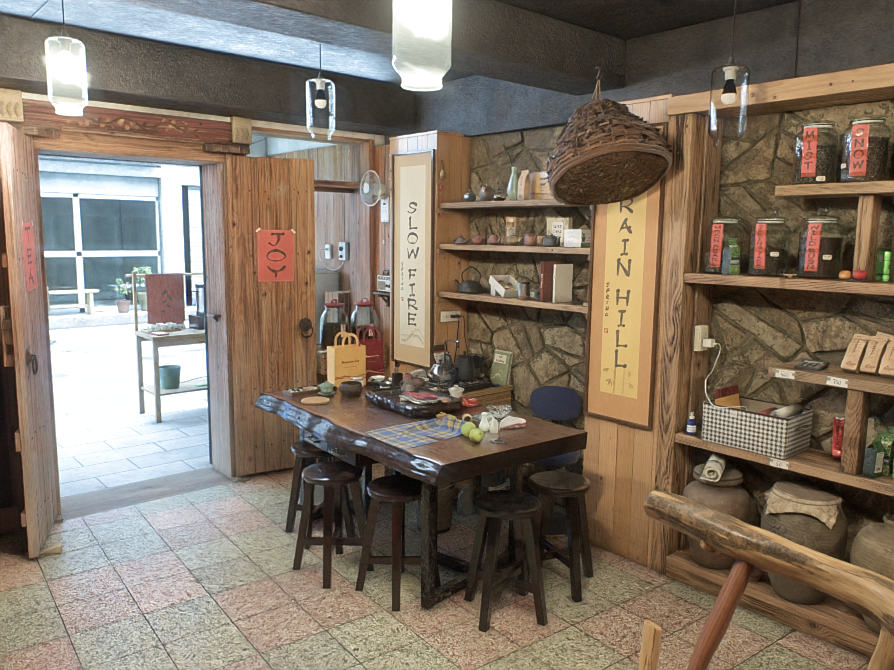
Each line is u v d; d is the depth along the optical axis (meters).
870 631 2.972
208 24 3.689
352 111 4.907
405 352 5.182
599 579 3.628
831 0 3.098
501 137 4.703
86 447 5.723
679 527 1.864
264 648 2.992
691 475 3.729
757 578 3.388
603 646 3.036
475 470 3.110
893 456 2.973
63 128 4.062
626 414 3.776
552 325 4.546
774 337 3.465
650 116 3.536
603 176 3.266
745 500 3.434
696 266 3.556
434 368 4.564
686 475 3.697
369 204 5.541
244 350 4.907
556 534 4.123
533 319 4.619
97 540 4.013
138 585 3.510
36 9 3.471
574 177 3.275
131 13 3.517
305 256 5.061
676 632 3.150
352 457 3.521
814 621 3.113
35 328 3.877
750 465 3.630
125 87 3.957
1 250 3.995
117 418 6.615
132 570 3.664
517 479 3.754
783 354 3.437
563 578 3.634
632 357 3.718
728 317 3.647
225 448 5.034
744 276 3.244
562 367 4.472
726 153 3.558
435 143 4.762
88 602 3.344
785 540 1.673
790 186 3.057
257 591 3.465
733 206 3.579
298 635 3.091
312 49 4.168
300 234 5.022
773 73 3.308
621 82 3.881
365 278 5.662
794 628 3.188
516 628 3.167
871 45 2.997
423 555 3.287
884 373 2.941
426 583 3.292
